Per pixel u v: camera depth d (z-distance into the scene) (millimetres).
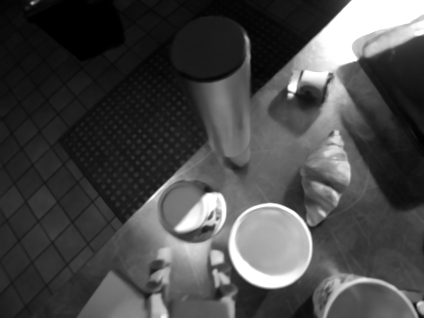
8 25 1861
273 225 335
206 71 146
